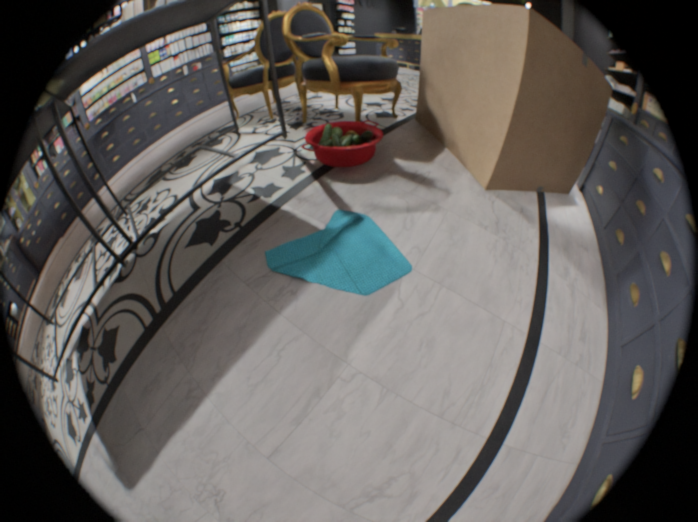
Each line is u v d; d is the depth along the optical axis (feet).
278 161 3.488
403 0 12.386
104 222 3.246
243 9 5.329
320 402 1.475
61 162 2.414
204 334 1.789
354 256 2.246
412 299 1.959
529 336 1.617
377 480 1.063
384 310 1.913
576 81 1.044
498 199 2.787
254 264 2.247
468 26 1.553
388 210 2.634
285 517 0.812
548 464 0.749
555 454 0.788
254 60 8.932
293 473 1.103
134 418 1.116
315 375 1.605
